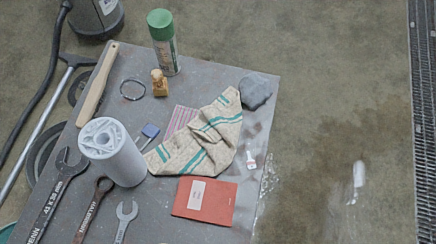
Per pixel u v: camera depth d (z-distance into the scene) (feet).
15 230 2.323
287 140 5.256
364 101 5.627
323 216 4.712
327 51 6.119
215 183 2.473
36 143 4.630
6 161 4.993
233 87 2.928
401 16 6.587
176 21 6.388
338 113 5.507
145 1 6.617
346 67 5.956
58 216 2.376
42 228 2.291
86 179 2.508
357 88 5.749
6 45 6.032
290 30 6.341
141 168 2.323
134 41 6.134
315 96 5.655
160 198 2.451
